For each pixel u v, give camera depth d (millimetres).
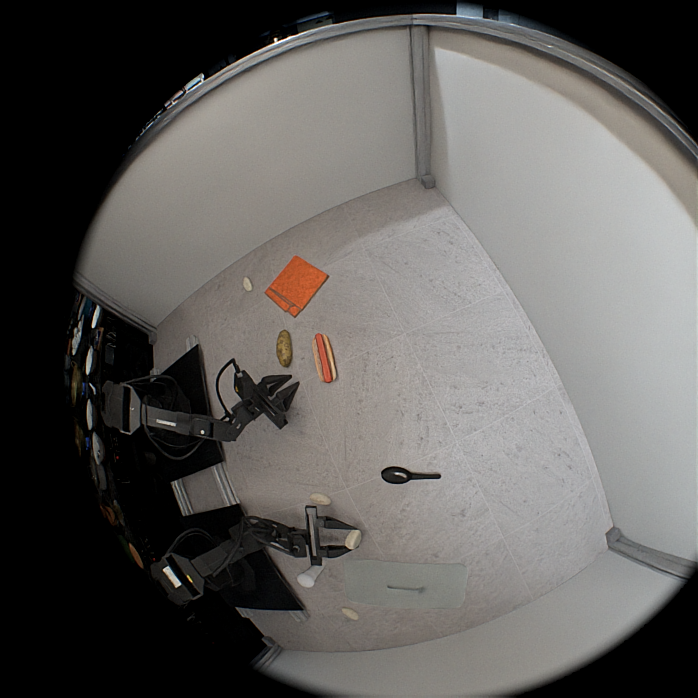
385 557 595
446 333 745
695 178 117
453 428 683
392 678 305
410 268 799
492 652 346
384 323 758
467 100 430
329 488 650
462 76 370
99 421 752
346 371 728
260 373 734
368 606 544
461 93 425
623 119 164
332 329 759
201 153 394
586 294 469
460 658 360
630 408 439
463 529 612
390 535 614
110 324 1028
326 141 607
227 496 600
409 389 711
